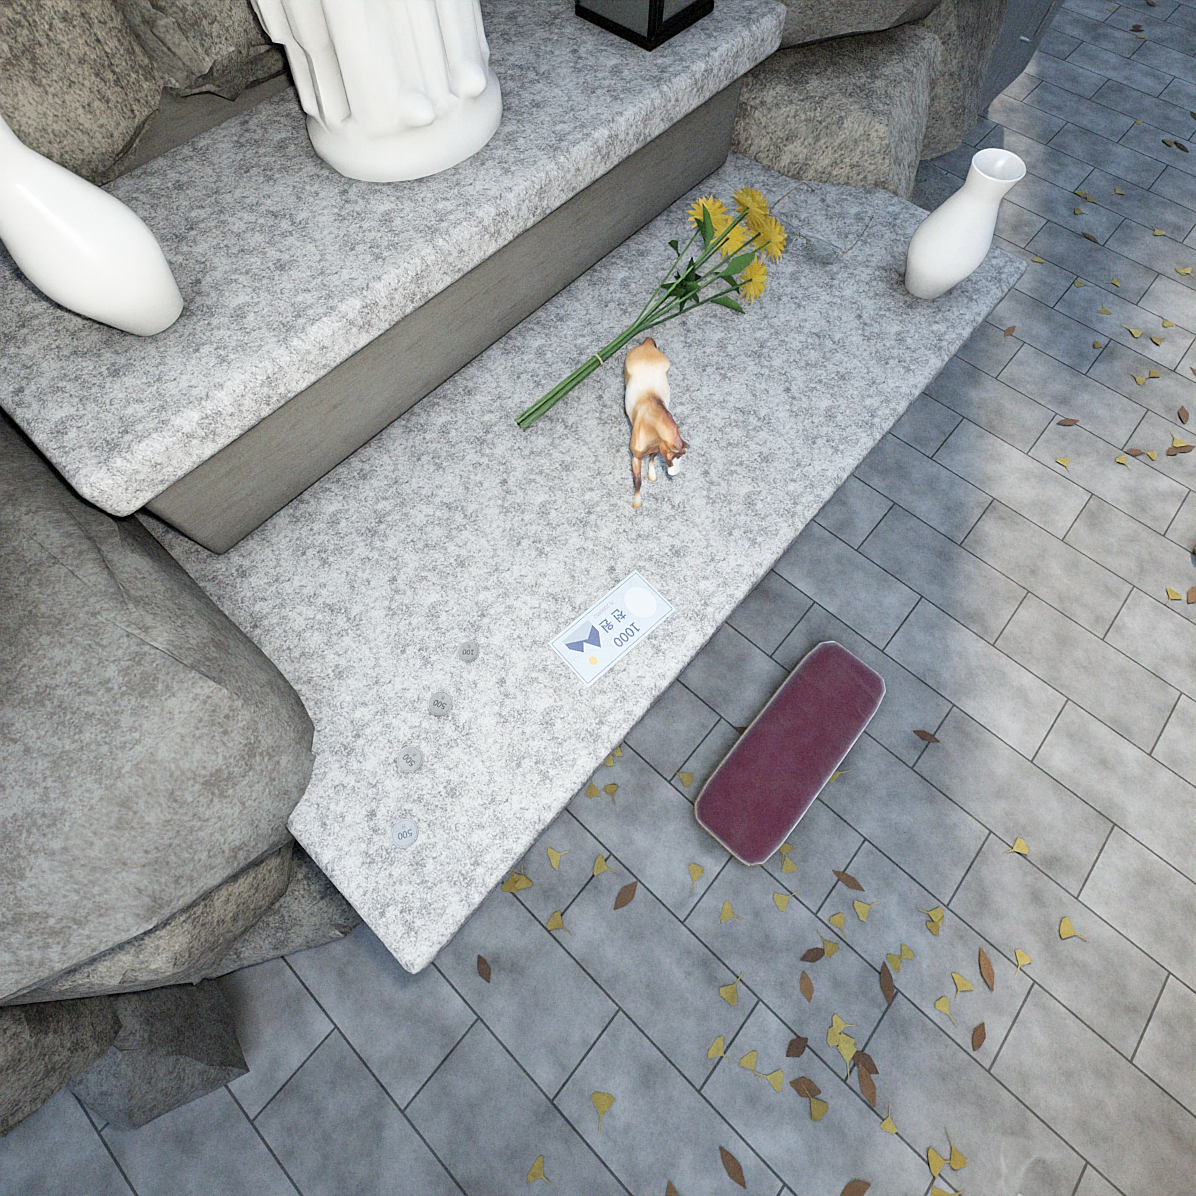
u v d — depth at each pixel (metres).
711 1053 1.052
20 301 0.517
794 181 0.893
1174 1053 1.055
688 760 1.252
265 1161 0.993
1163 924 1.135
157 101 0.586
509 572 0.635
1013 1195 0.979
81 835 0.406
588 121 0.622
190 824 0.451
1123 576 1.425
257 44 0.606
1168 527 1.478
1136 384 1.659
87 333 0.503
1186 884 1.162
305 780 0.545
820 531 1.471
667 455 0.535
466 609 0.618
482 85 0.555
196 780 0.451
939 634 1.365
